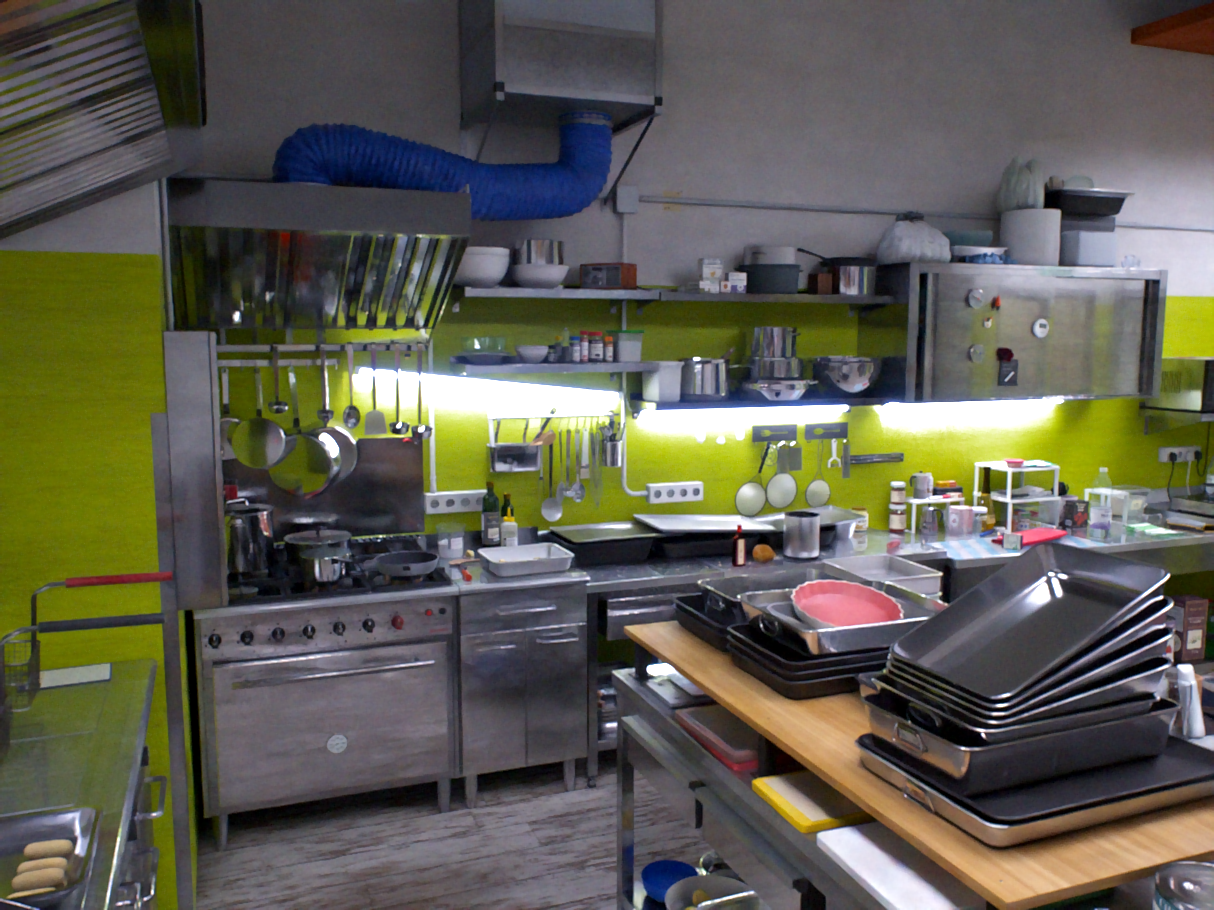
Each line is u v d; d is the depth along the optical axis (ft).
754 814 7.213
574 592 12.780
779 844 6.897
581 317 14.743
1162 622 6.080
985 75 16.814
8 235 8.667
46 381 8.982
